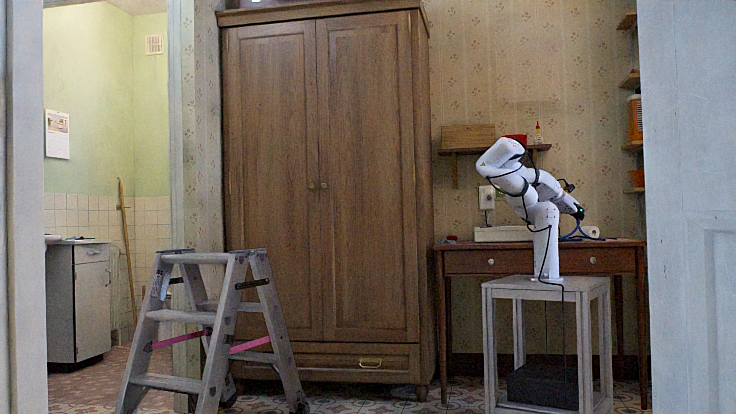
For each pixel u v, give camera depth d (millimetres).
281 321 2515
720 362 437
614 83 3107
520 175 2457
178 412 2735
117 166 4402
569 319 3129
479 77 3251
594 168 3119
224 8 3103
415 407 2727
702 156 417
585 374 2073
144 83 4611
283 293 2910
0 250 770
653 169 540
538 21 3192
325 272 2868
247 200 2960
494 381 2271
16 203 785
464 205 3253
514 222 3197
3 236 776
